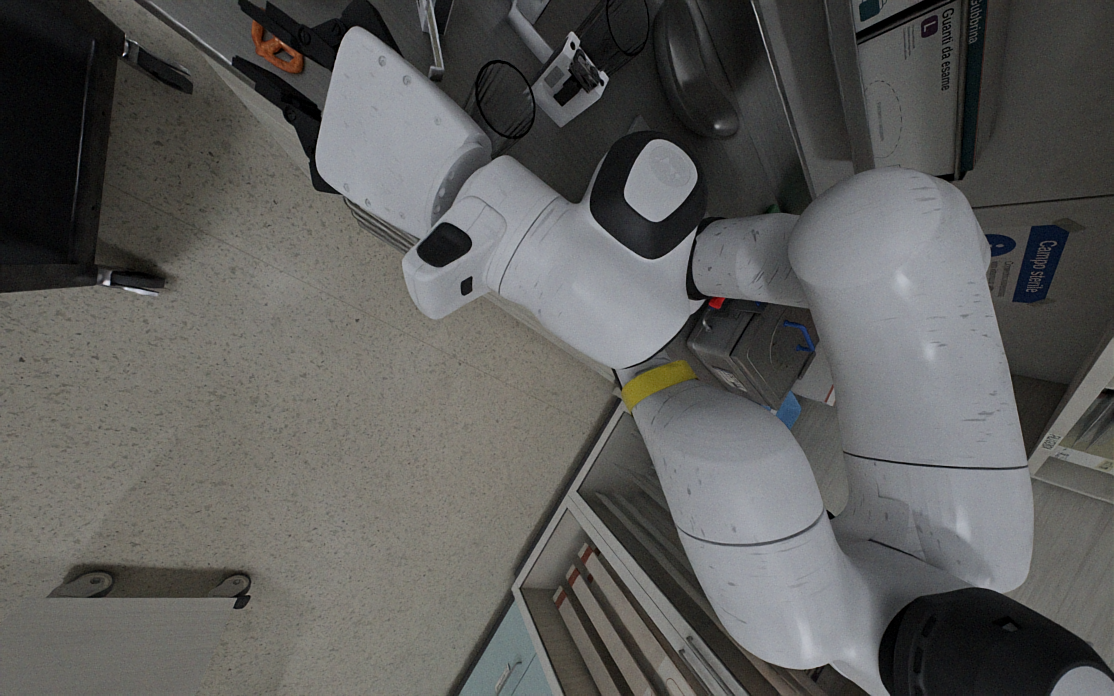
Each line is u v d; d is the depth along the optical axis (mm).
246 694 1314
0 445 816
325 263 1044
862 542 261
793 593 194
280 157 923
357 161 213
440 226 185
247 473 1100
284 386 1083
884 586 213
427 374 1316
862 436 285
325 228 1019
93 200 681
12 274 561
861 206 231
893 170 228
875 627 201
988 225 564
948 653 176
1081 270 549
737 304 654
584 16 418
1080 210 480
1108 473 668
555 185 463
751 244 372
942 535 242
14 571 891
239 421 1048
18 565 891
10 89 590
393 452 1337
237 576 1162
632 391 294
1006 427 233
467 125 202
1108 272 530
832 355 306
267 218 945
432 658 1780
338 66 196
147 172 811
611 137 486
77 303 814
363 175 216
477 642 1928
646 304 208
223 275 933
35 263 657
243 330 989
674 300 218
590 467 1766
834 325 286
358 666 1549
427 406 1354
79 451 888
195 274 904
